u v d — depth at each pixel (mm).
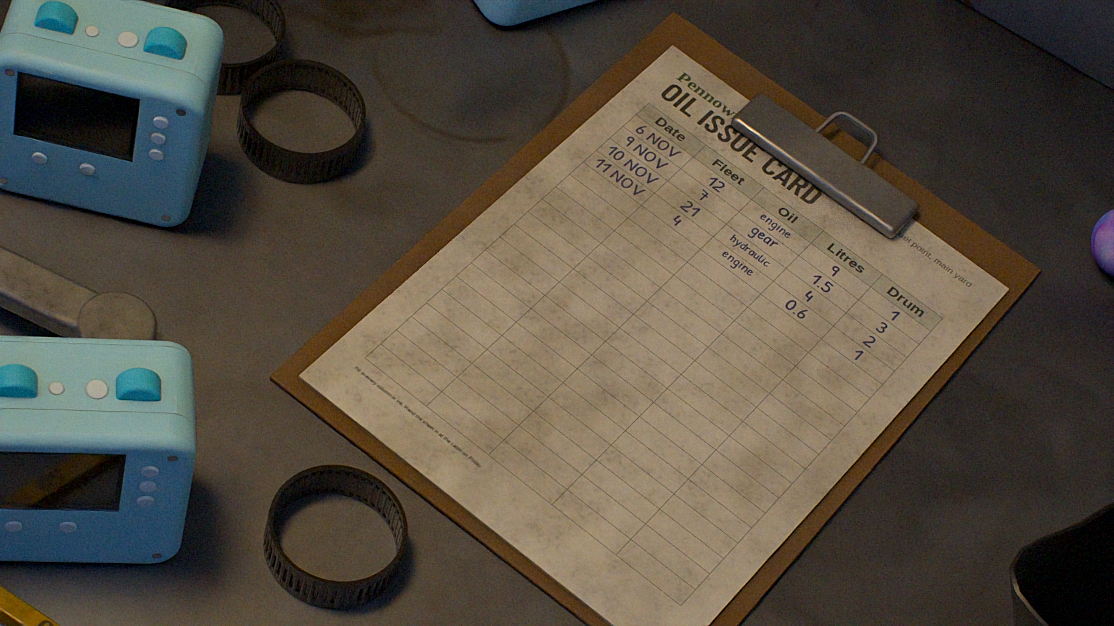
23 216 1218
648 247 1276
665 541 1179
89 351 1068
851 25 1399
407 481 1172
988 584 1207
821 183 1315
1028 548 1016
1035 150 1373
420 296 1231
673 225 1287
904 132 1361
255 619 1120
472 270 1246
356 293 1231
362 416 1186
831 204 1316
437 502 1169
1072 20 1393
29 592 1105
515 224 1268
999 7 1413
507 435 1196
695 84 1345
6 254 1170
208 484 1154
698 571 1174
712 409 1227
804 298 1277
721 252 1284
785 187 1316
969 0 1421
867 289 1289
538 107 1321
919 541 1213
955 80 1391
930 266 1305
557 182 1289
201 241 1230
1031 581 1032
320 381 1192
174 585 1122
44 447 1042
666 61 1350
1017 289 1310
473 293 1239
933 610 1192
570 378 1221
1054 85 1404
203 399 1179
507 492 1178
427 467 1177
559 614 1152
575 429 1205
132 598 1114
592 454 1199
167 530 1100
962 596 1200
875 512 1217
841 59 1383
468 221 1265
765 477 1211
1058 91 1402
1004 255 1322
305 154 1246
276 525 1149
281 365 1196
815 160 1321
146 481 1069
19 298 1159
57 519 1085
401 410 1192
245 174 1259
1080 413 1276
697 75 1349
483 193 1277
